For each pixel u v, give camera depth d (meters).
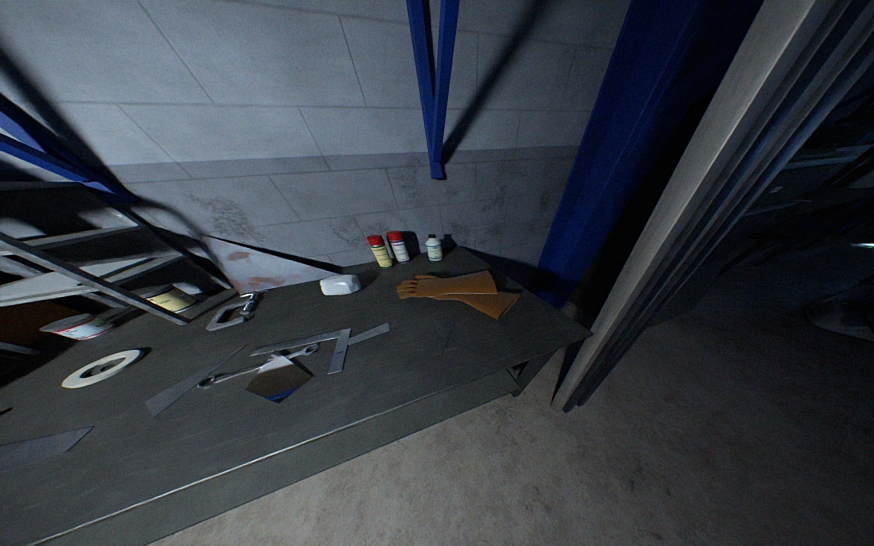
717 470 0.737
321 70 0.508
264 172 0.608
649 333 1.340
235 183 0.604
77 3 0.361
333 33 0.475
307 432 0.314
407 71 0.560
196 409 0.360
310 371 0.417
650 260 0.359
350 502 0.728
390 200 0.794
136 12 0.383
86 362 0.486
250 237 0.719
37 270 0.573
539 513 0.674
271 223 0.711
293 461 0.691
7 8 0.345
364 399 0.356
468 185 0.861
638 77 0.727
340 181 0.691
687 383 1.027
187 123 0.495
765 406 0.911
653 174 0.922
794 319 1.363
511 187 0.940
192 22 0.408
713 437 0.823
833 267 1.913
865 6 0.188
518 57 0.619
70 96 0.420
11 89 0.395
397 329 0.515
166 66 0.433
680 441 0.819
